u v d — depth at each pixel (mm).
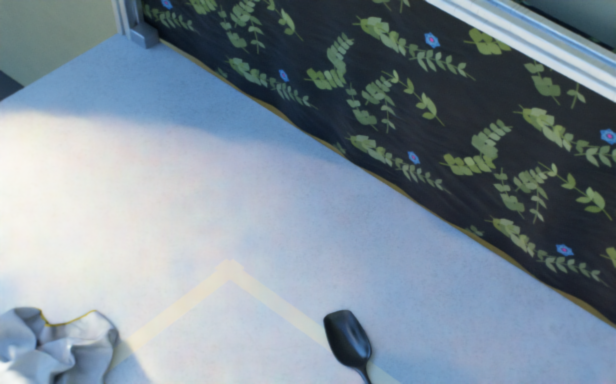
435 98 1675
